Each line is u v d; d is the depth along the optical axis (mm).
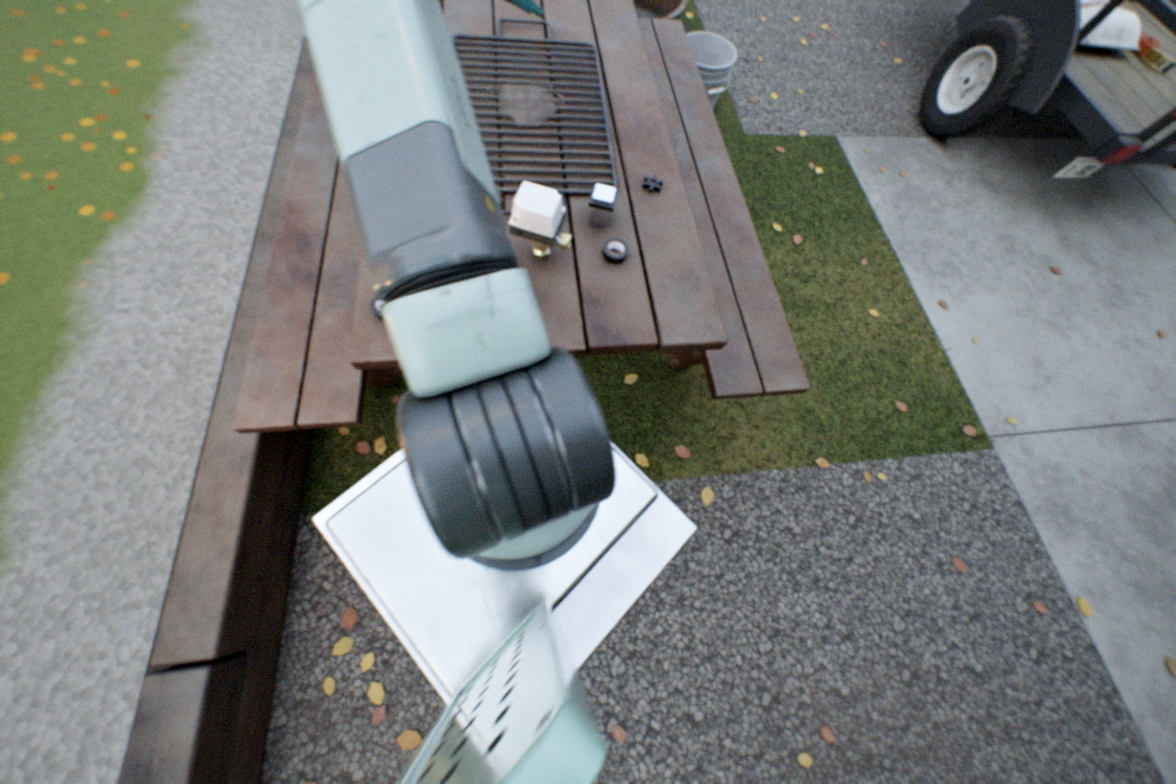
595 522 398
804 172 2165
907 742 1210
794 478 1497
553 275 837
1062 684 1309
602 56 1148
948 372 1740
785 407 1608
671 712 1186
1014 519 1511
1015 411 1696
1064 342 1866
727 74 2094
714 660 1247
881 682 1264
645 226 912
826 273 1901
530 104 1019
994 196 2227
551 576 376
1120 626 1395
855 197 2124
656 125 1051
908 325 1824
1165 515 1572
